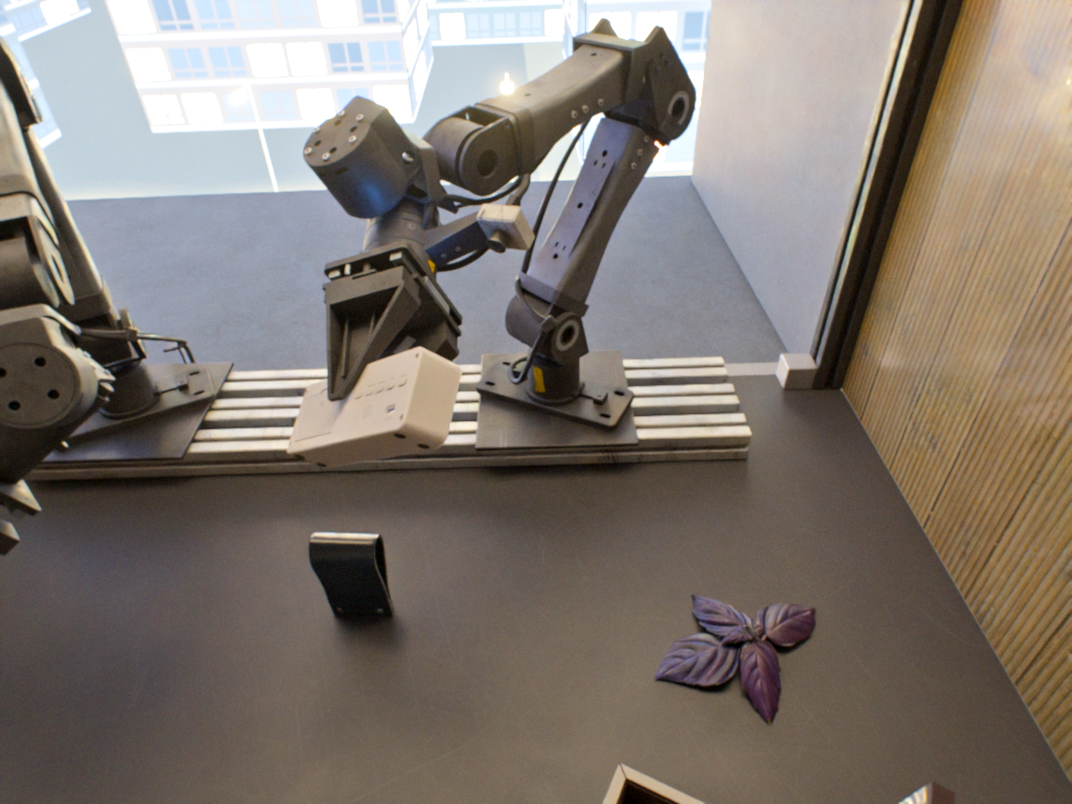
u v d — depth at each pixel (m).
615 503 0.800
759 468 0.839
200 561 0.750
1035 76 0.572
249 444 0.834
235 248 3.042
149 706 0.624
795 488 0.812
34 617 0.700
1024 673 0.607
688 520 0.778
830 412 0.916
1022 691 0.610
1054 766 0.566
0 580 0.736
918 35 0.681
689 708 0.610
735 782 0.562
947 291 0.703
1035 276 0.579
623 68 0.668
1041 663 0.586
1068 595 0.553
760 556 0.737
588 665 0.644
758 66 2.483
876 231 0.814
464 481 0.834
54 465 0.845
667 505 0.796
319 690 0.632
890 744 0.582
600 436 0.821
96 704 0.627
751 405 0.931
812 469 0.835
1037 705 0.592
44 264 0.522
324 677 0.642
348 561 0.626
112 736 0.603
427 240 0.572
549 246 0.778
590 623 0.679
